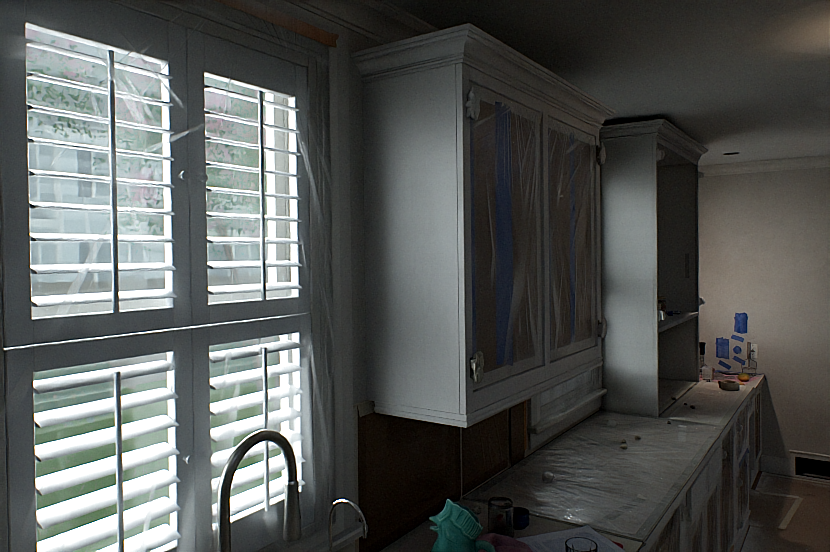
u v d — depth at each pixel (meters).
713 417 3.313
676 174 4.293
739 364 5.191
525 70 1.871
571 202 2.289
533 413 2.737
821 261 4.852
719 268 5.262
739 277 5.178
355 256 1.788
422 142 1.701
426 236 1.700
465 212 1.642
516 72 1.853
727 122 3.522
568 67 2.443
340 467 1.703
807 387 4.922
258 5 1.468
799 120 3.494
